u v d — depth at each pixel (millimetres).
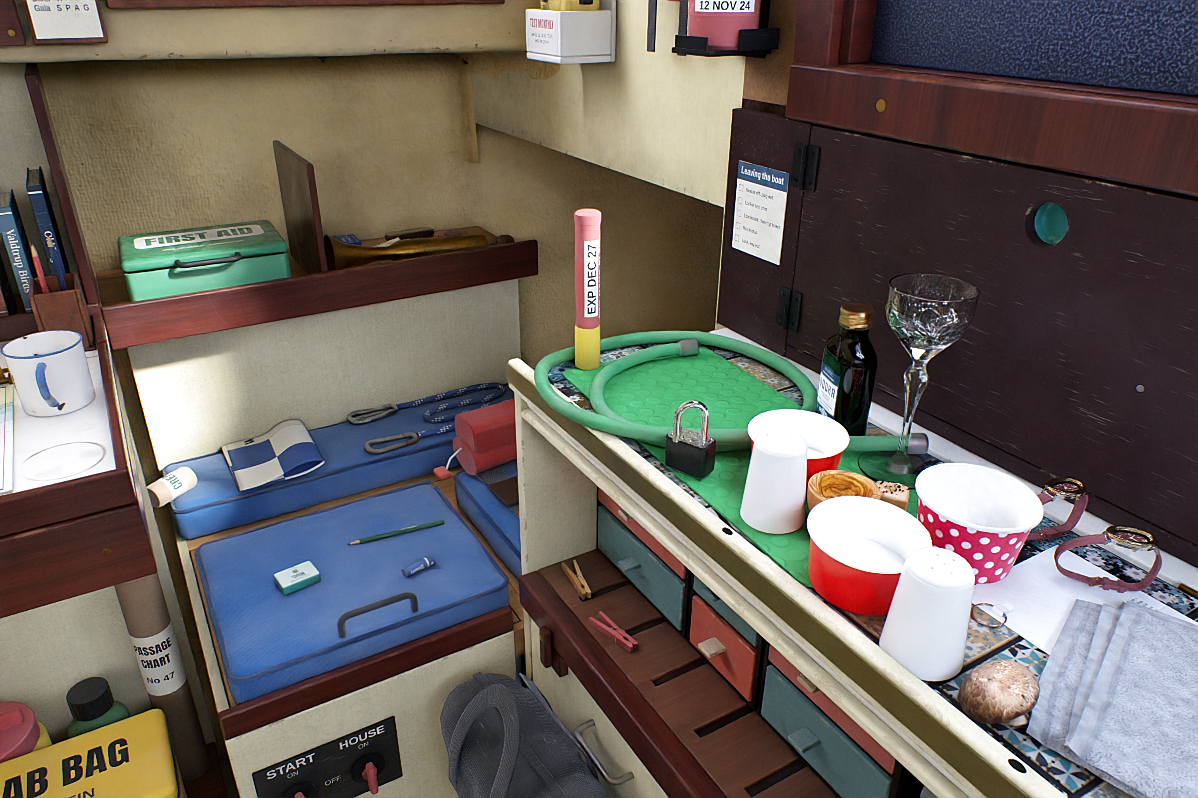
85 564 875
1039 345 754
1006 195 749
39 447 945
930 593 551
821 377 861
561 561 1166
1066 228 736
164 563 1342
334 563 1250
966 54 807
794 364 1043
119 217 1570
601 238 1982
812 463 747
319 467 1500
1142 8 669
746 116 1019
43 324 1146
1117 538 634
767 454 698
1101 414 719
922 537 647
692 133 1141
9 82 1288
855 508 684
